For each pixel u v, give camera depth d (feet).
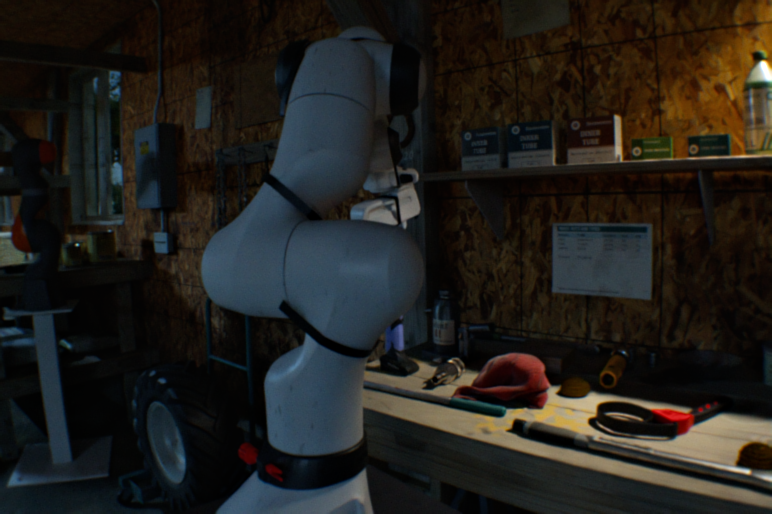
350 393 1.861
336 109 1.968
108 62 9.518
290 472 1.803
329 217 6.931
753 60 3.449
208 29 8.539
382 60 2.354
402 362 4.298
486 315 5.510
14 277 8.365
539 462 2.773
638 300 4.473
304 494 1.789
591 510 2.668
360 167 1.994
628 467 2.545
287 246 1.804
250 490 1.860
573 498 2.735
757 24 3.634
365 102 2.052
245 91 7.879
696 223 4.107
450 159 5.661
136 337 11.206
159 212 10.025
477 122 5.410
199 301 9.256
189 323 9.562
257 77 7.667
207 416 6.266
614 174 4.297
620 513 2.560
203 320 9.218
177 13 9.201
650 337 4.418
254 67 7.701
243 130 8.036
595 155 4.369
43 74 14.072
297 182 1.920
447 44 5.563
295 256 1.778
